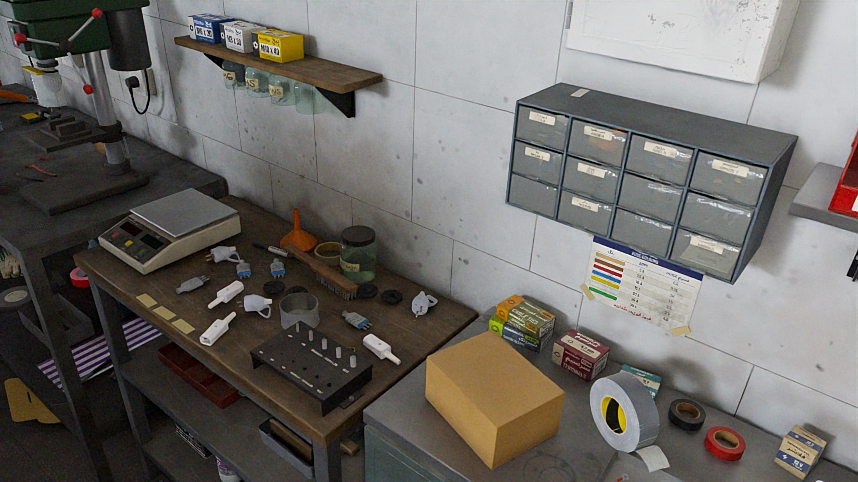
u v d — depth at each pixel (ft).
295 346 4.179
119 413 6.590
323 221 5.720
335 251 5.545
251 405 5.508
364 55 4.623
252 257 5.411
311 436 3.813
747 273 3.443
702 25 2.719
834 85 2.861
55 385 6.912
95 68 5.731
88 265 5.217
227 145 6.255
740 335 3.605
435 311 4.825
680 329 3.826
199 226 5.315
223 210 5.576
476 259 4.692
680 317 3.798
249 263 5.326
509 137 4.090
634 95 3.463
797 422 3.587
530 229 4.267
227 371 4.233
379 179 5.031
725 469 3.438
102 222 5.607
